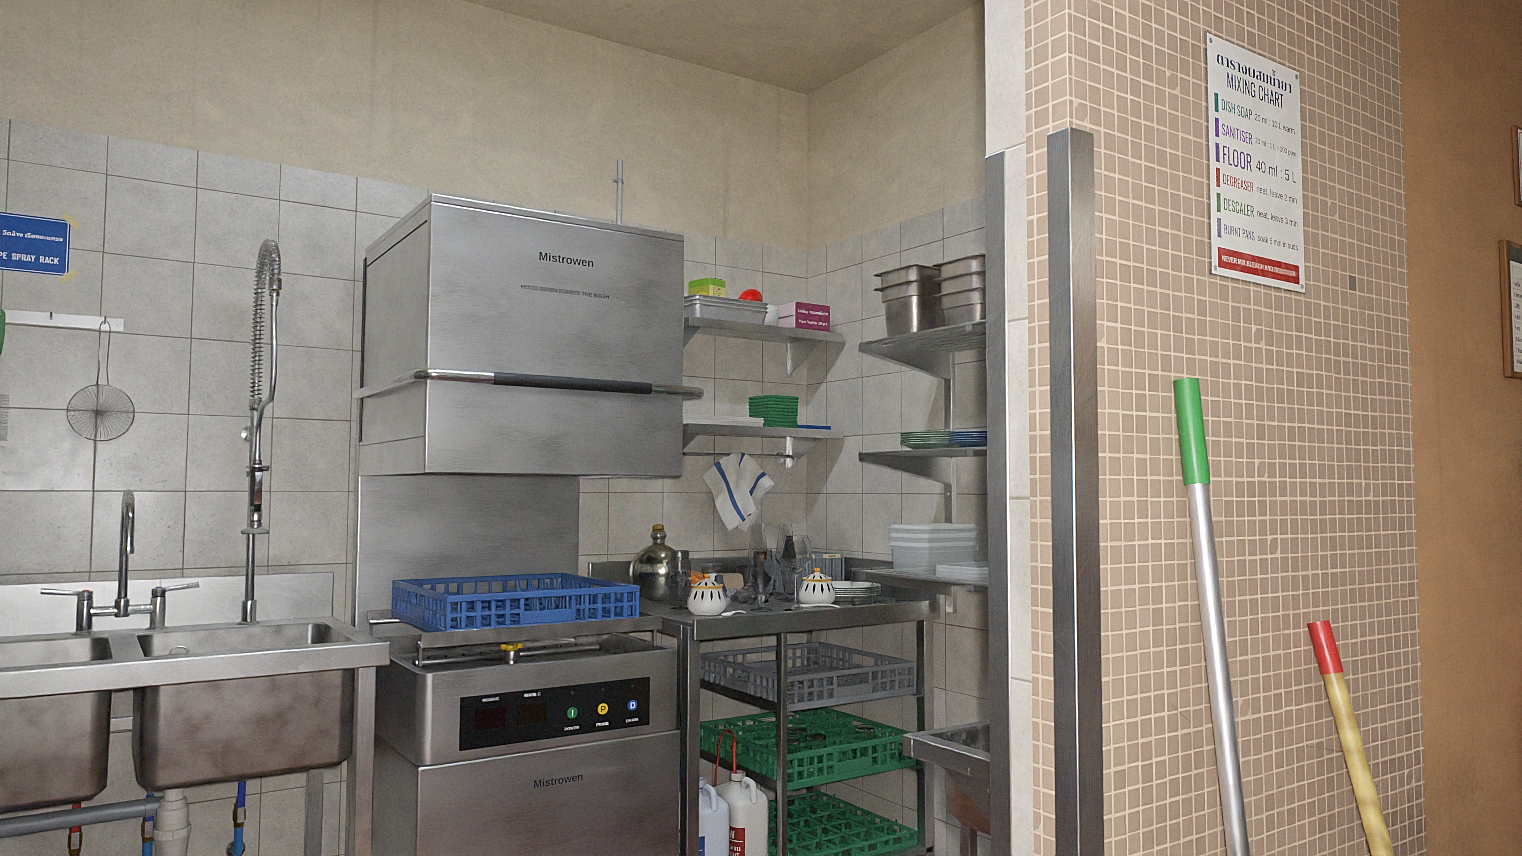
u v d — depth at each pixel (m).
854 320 3.554
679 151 3.513
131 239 2.596
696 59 3.526
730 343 3.593
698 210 3.545
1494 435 1.655
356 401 2.883
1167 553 1.156
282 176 2.801
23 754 1.983
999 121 1.178
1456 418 1.581
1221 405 1.229
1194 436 1.144
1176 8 1.214
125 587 2.467
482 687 2.322
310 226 2.836
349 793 2.764
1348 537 1.381
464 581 2.877
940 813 3.119
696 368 3.511
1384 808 1.402
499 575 2.940
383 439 2.590
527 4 3.131
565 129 3.279
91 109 2.560
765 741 3.079
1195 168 1.221
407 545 2.875
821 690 3.146
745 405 3.617
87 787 2.040
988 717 2.970
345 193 2.892
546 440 2.435
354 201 2.904
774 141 3.741
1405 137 1.528
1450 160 1.610
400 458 2.446
